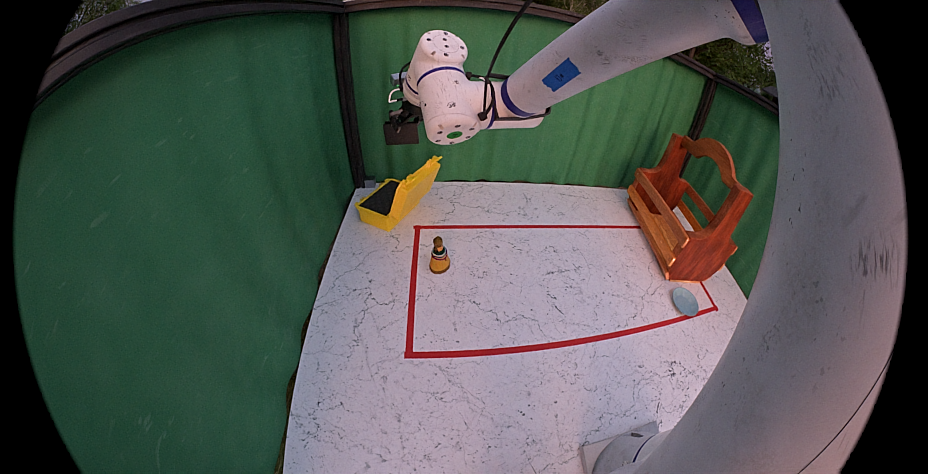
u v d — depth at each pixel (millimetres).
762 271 59
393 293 702
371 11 639
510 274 770
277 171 499
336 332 602
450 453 421
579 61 263
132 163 138
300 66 507
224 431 241
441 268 748
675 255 689
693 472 56
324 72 673
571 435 442
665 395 480
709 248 635
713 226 599
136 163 144
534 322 655
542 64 319
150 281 174
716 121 799
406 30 704
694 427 73
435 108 438
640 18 160
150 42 102
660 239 767
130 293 136
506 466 401
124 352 109
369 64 768
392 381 528
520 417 480
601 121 956
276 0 288
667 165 867
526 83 371
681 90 820
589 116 948
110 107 82
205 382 234
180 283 231
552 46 292
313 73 589
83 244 70
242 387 318
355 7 588
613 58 226
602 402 492
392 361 564
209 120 267
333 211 836
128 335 121
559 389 524
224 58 253
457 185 1098
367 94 843
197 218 263
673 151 821
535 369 562
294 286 565
